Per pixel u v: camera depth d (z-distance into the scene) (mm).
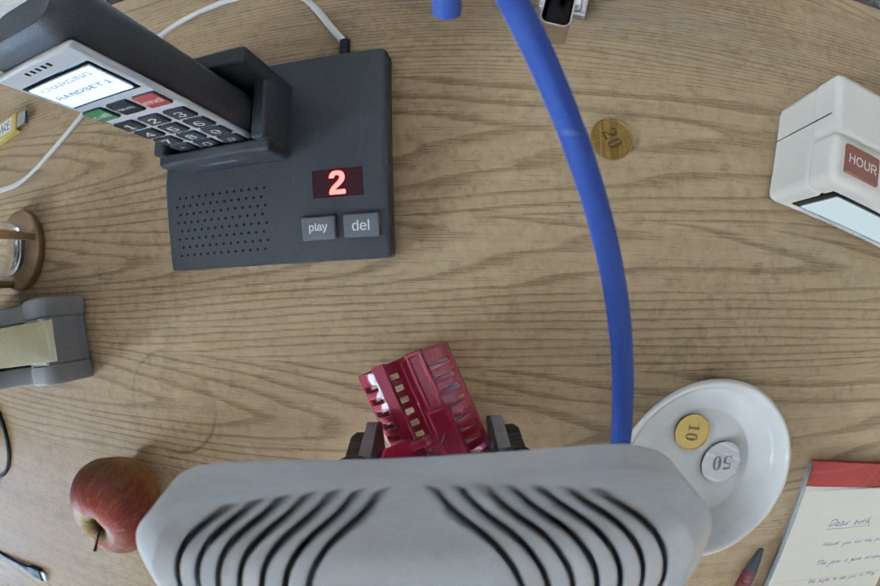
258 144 237
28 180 304
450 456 82
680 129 261
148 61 152
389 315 278
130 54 141
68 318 278
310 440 284
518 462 79
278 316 284
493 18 269
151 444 295
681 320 263
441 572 65
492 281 272
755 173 257
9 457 311
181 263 276
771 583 254
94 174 296
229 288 286
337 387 282
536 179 269
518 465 78
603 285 91
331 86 260
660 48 260
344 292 280
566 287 269
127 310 294
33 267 294
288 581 69
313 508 69
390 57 275
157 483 296
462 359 275
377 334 279
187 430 292
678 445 260
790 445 235
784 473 236
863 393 252
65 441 304
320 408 283
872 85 245
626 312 93
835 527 248
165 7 289
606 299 93
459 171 273
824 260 254
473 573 65
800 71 251
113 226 294
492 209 271
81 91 145
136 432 296
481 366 274
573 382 270
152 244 291
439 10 74
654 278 264
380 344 279
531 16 63
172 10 288
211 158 241
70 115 298
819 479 250
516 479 74
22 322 272
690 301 263
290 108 262
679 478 74
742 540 261
